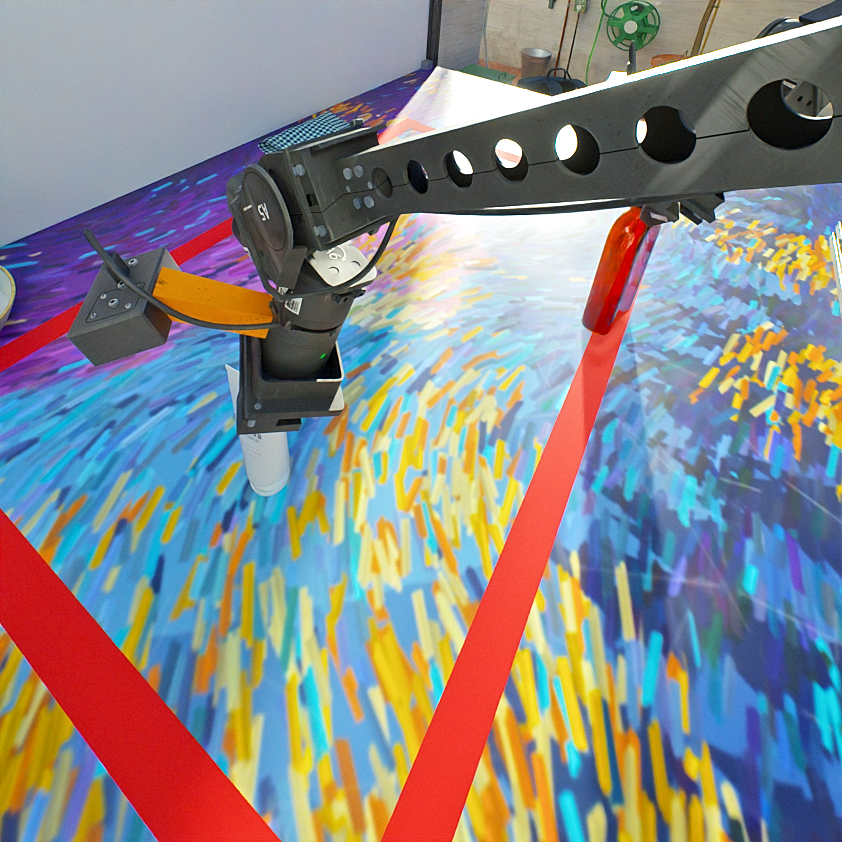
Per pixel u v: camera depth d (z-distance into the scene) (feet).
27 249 2.426
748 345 2.217
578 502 1.590
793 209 3.276
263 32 3.347
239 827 1.005
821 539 1.546
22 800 1.017
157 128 2.919
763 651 1.301
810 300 2.508
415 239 2.710
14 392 1.781
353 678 1.204
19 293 2.181
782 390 2.020
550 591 1.382
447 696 1.188
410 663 1.235
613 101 0.438
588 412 1.871
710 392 1.987
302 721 1.138
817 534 1.557
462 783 1.074
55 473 1.557
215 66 3.116
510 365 2.032
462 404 1.863
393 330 2.148
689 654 1.286
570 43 12.905
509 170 0.689
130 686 1.167
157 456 1.623
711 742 1.153
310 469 1.621
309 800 1.041
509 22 13.637
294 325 1.140
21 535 1.409
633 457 1.732
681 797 1.079
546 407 1.877
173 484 1.553
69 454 1.610
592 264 2.632
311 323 1.124
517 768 1.099
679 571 1.445
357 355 2.022
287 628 1.276
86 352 0.999
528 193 0.545
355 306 2.253
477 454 1.702
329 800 1.043
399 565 1.410
